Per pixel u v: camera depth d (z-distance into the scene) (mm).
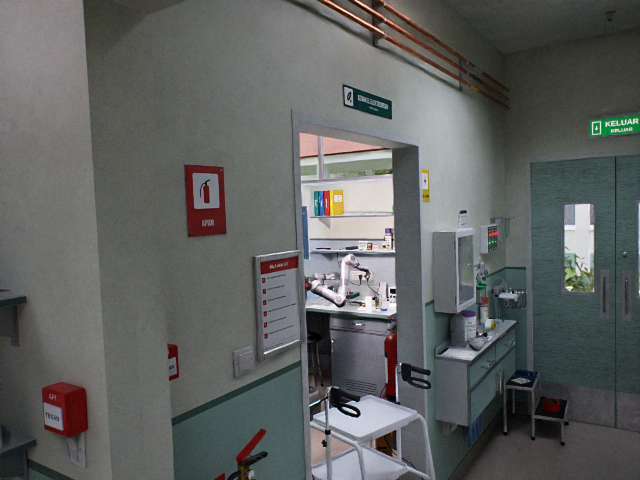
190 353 1431
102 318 983
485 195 3835
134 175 1041
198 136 1453
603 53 3857
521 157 4227
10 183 1136
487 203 3880
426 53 2862
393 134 2503
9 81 1108
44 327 1099
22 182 1108
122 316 1019
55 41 1004
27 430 1170
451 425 3116
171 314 1375
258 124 1670
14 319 1158
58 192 1034
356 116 2207
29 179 1091
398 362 2919
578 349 4100
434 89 2965
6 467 1150
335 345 4545
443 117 3089
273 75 1733
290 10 1812
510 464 3521
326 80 2008
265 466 1705
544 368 4251
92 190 971
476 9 3254
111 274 998
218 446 1523
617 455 3592
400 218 2851
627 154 3814
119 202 1013
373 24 2318
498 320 3702
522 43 3989
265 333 1695
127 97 1027
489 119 3917
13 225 1141
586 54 3919
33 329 1125
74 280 1025
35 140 1068
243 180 1611
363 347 4389
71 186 1008
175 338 1387
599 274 3982
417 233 2802
